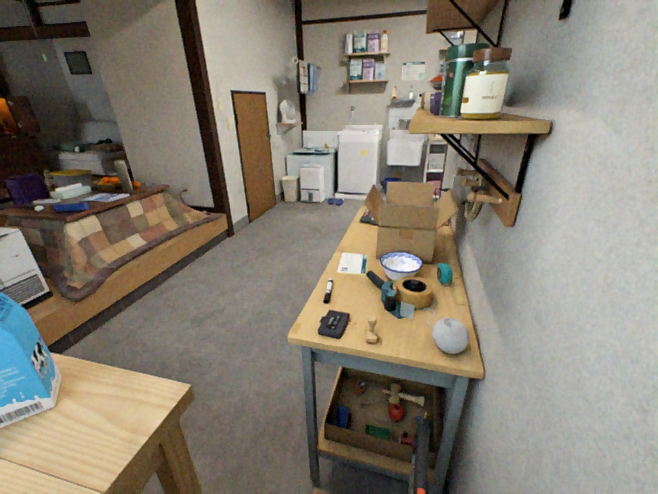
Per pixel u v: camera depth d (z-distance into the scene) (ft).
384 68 13.885
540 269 1.620
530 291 1.717
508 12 2.889
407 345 2.656
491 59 1.643
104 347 6.031
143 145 10.187
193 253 9.178
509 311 2.012
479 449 2.385
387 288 3.145
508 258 2.134
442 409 4.243
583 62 1.417
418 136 14.940
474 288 3.046
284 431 4.426
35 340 1.793
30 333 1.758
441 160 13.742
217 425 4.529
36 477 1.481
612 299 1.053
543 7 2.003
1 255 5.308
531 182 1.865
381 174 16.305
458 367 2.434
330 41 14.393
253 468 3.995
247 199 11.696
